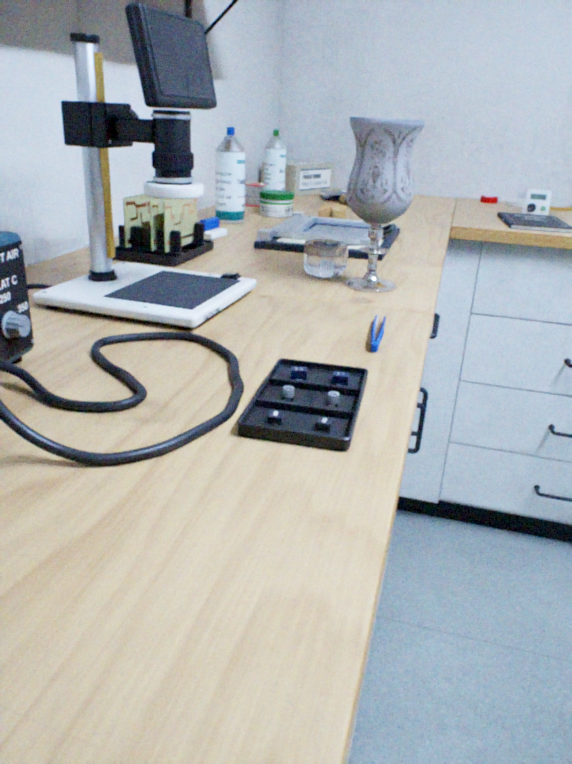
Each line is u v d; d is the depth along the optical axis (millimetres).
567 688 1371
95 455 438
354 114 2055
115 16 1099
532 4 1815
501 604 1600
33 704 266
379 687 1352
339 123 2078
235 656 294
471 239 1514
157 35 646
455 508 1911
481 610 1578
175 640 301
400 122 805
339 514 402
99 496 408
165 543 368
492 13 1849
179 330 718
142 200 1054
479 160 2005
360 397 541
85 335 689
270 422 503
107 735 254
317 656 296
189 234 1083
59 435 480
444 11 1880
